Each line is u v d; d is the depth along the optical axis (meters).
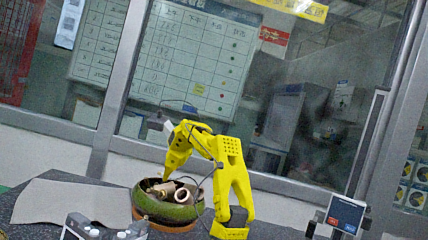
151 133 2.024
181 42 1.983
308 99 4.440
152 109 2.036
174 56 1.986
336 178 3.618
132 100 2.023
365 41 3.836
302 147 4.485
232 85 2.022
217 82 2.015
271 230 0.774
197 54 1.994
